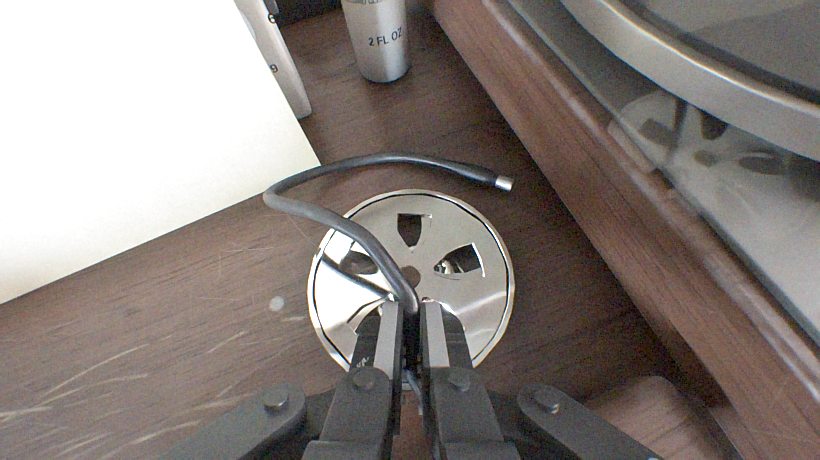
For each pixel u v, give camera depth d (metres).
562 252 0.170
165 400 0.156
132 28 0.115
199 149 0.162
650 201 0.112
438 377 0.083
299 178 0.183
